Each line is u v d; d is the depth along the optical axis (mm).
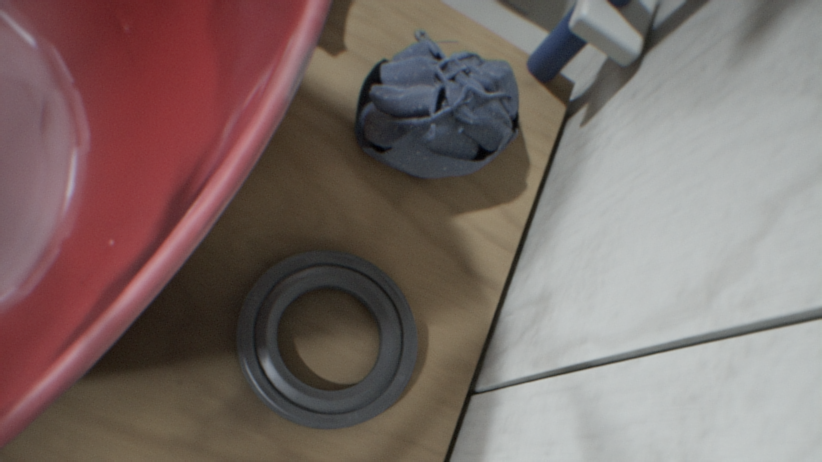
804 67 145
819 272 121
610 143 241
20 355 173
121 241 179
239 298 233
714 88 182
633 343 177
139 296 86
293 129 240
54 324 178
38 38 194
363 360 253
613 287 198
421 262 262
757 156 152
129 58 188
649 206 195
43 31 193
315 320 245
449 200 267
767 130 152
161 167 174
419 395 263
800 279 126
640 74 238
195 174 142
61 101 199
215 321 229
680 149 189
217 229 229
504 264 278
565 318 222
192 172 146
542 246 267
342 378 250
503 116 243
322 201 245
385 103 231
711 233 160
